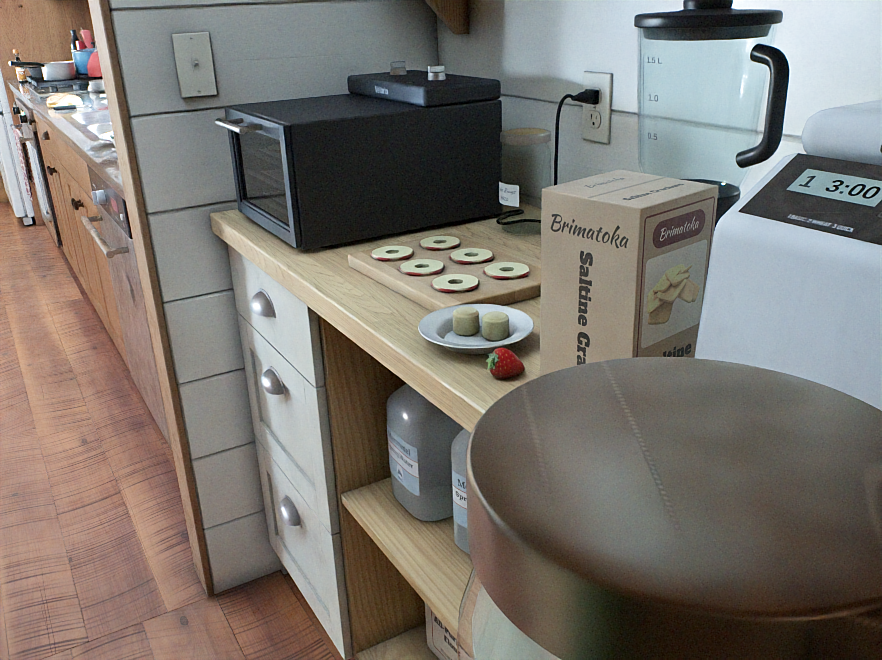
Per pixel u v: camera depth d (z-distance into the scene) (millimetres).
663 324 721
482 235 1430
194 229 1655
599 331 725
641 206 659
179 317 1697
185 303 1694
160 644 1809
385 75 1583
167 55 1527
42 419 2819
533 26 1495
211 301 1721
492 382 893
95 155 2349
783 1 1046
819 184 603
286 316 1443
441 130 1414
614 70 1339
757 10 816
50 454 2596
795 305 582
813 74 1033
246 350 1751
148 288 1681
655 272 691
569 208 713
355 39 1699
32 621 1892
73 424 2777
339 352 1379
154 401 2441
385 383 1447
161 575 2027
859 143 616
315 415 1425
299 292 1263
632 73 1305
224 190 1660
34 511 2305
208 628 1850
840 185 592
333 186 1346
